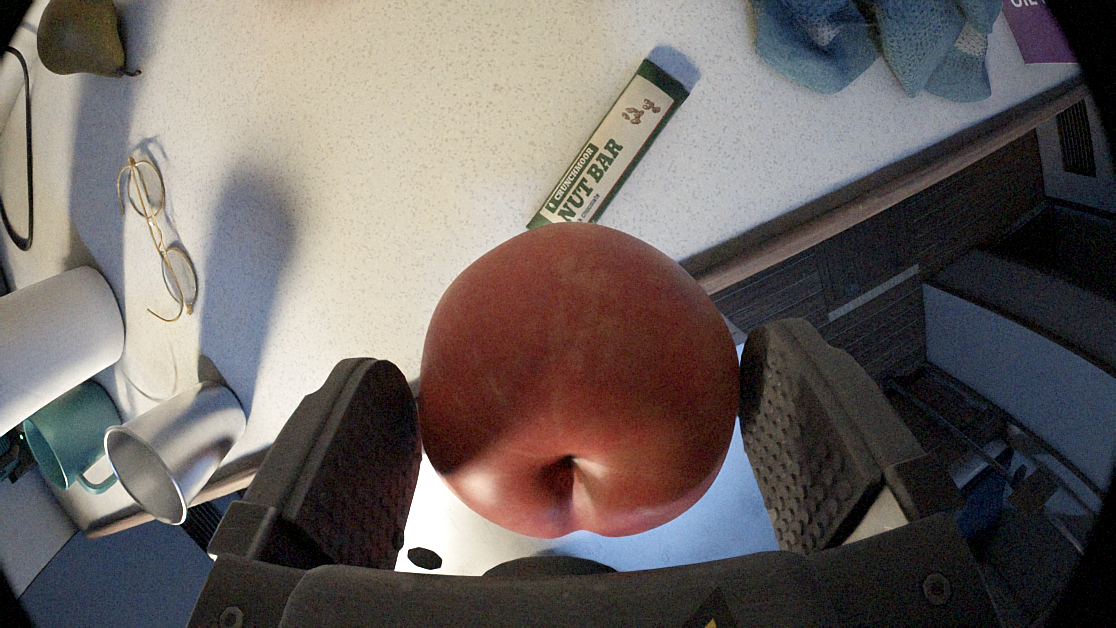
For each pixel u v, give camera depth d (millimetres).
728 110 213
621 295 78
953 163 195
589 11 197
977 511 777
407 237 241
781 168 222
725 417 82
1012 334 746
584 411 74
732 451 315
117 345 259
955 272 1059
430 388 89
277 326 262
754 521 342
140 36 189
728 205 231
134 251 245
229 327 263
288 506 56
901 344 1218
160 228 239
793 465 70
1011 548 759
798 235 218
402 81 212
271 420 288
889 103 202
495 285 84
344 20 199
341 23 199
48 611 468
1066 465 522
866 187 222
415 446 104
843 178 221
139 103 207
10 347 144
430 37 204
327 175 229
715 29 198
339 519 66
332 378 83
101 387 287
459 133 222
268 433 292
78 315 213
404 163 227
